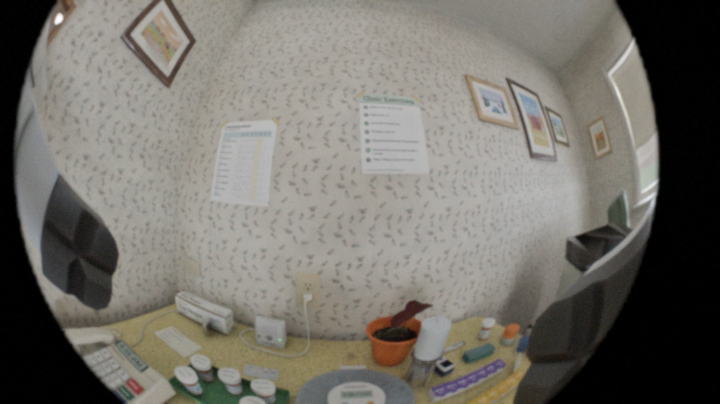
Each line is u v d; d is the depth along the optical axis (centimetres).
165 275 39.3
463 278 46.4
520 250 46.7
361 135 60.2
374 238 51.7
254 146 59.4
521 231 49.1
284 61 69.8
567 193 51.4
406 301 45.5
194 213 53.0
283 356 28.8
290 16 80.4
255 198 54.7
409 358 27.0
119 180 26.9
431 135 60.5
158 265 37.4
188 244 49.7
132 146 32.3
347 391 15.0
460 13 82.6
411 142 59.6
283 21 79.1
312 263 49.8
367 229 52.5
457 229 51.5
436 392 10.5
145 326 14.9
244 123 61.9
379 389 14.8
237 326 38.1
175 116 51.9
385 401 11.5
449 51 73.7
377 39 73.7
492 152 58.8
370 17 79.5
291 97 64.5
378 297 46.4
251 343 31.3
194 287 44.9
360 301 46.1
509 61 77.2
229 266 48.5
